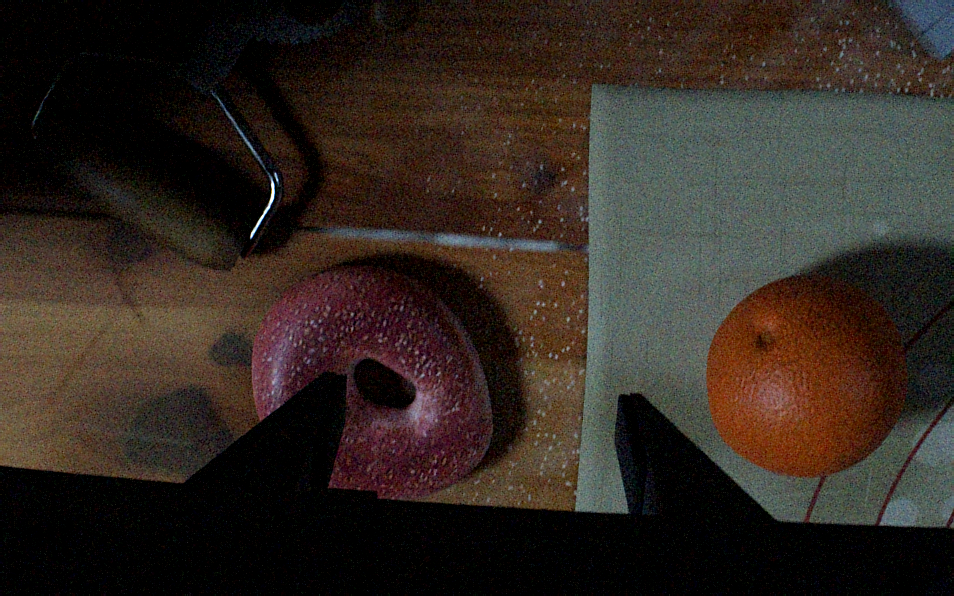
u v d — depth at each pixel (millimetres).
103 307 534
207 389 549
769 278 570
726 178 557
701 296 568
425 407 545
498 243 551
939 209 572
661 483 215
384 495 548
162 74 515
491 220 549
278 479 198
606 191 551
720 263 566
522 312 560
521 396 569
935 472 602
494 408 569
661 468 222
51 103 496
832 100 555
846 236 570
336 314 522
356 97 529
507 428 572
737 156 555
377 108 531
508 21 530
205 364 546
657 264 562
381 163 537
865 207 568
